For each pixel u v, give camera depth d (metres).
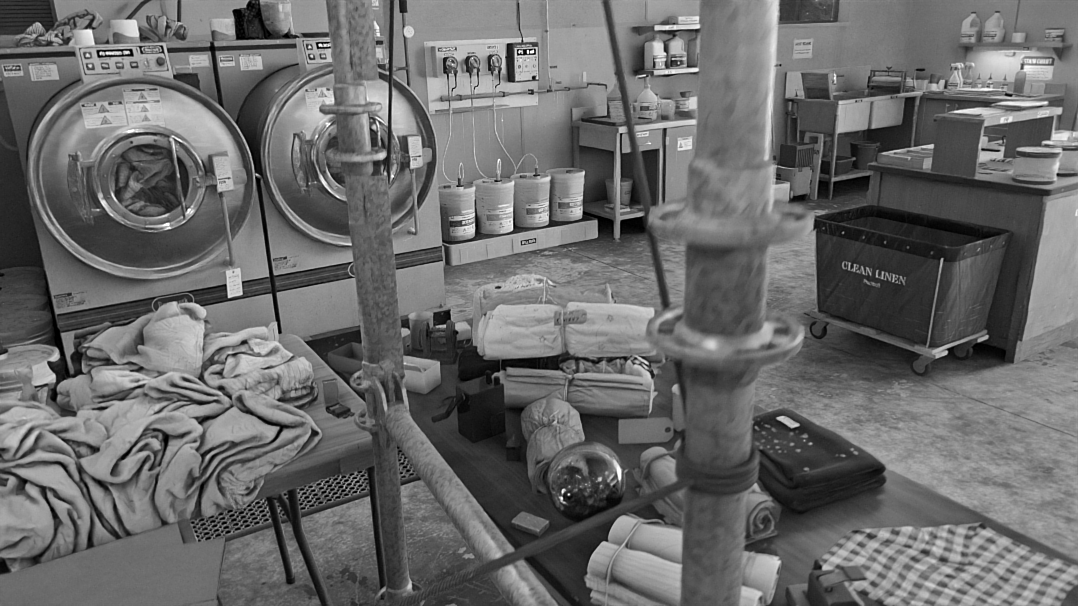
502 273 5.594
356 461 1.810
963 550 1.396
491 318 1.875
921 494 1.567
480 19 5.858
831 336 4.324
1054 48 7.228
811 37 7.724
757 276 0.575
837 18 8.027
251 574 2.562
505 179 6.138
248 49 4.018
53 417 1.746
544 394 1.917
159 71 3.357
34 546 1.424
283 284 3.845
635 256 5.905
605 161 6.789
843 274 4.008
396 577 1.822
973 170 3.908
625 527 1.356
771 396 3.659
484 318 1.904
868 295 3.922
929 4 8.247
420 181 4.080
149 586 1.132
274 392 1.889
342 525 2.801
